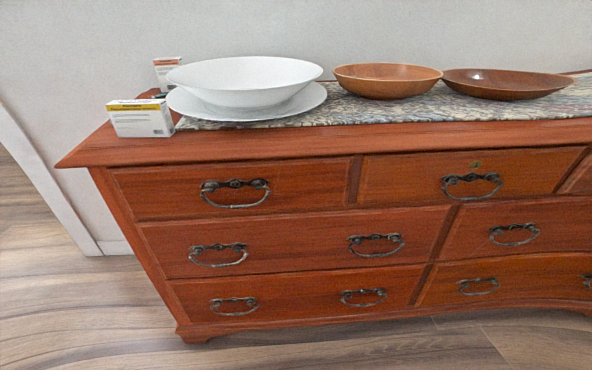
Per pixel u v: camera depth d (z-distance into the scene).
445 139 0.523
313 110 0.635
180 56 0.786
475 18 0.818
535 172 0.590
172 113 0.652
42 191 1.084
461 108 0.625
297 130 0.549
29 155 0.987
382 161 0.549
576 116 0.573
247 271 0.733
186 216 0.618
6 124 0.914
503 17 0.824
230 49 0.835
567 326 1.003
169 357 0.928
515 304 0.947
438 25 0.823
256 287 0.778
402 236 0.684
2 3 0.751
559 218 0.687
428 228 0.675
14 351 0.988
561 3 0.825
